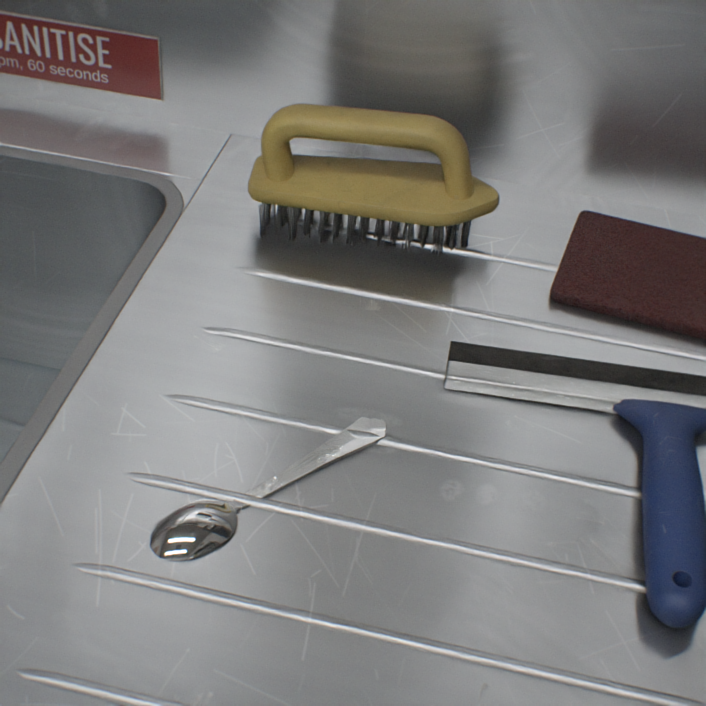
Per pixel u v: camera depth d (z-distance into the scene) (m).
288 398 0.673
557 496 0.628
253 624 0.556
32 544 0.584
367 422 0.659
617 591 0.583
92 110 0.899
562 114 0.813
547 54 0.789
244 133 0.882
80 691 0.523
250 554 0.587
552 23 0.774
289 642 0.550
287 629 0.555
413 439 0.654
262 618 0.559
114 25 0.850
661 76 0.780
